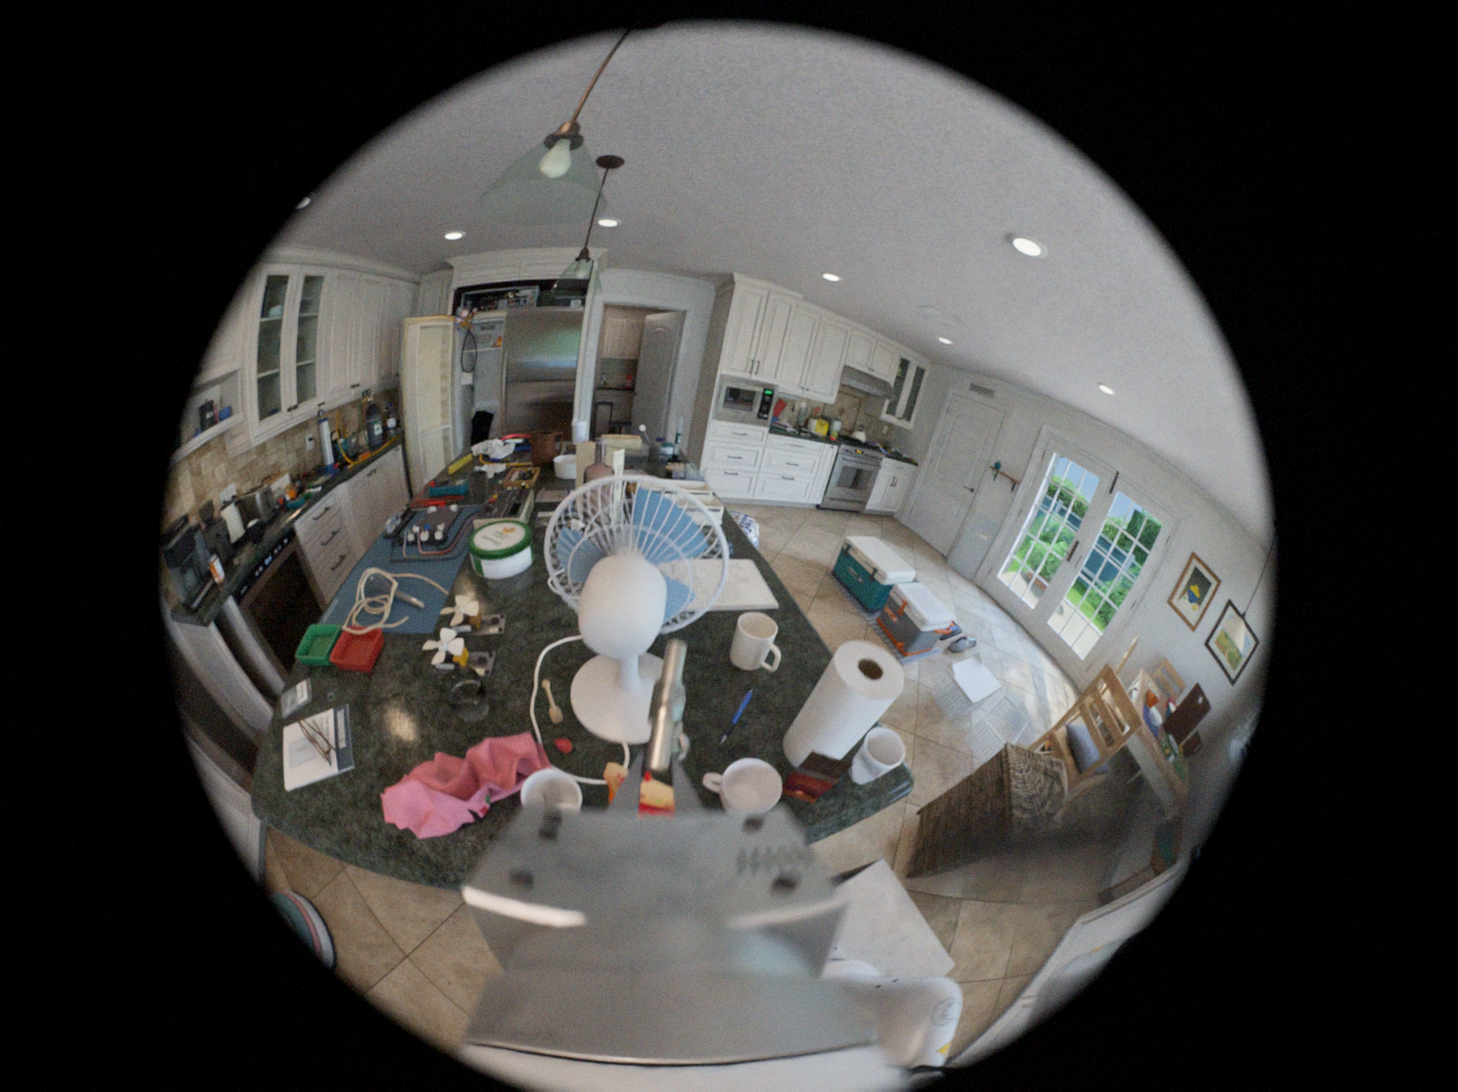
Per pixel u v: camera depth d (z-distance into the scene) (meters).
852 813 0.464
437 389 1.923
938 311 1.707
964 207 0.483
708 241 1.603
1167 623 1.116
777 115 0.320
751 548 1.148
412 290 1.467
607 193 0.907
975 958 0.460
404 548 0.755
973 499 3.423
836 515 4.224
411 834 0.258
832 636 2.253
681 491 0.425
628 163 0.646
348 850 0.168
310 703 0.310
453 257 1.320
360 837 0.199
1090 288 0.410
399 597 0.603
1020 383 2.340
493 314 1.890
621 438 1.842
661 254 1.951
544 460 1.411
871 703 0.402
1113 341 0.576
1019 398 2.551
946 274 1.103
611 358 5.104
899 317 2.287
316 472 1.130
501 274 1.647
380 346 1.380
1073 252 0.313
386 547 0.761
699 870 0.063
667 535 0.416
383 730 0.369
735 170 0.703
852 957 0.251
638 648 0.373
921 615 2.018
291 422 0.699
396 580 0.668
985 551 3.283
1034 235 0.388
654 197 0.986
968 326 1.707
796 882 0.055
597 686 0.568
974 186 0.340
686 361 3.244
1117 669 1.255
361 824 0.217
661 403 3.646
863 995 0.124
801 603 2.509
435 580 0.713
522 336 2.072
